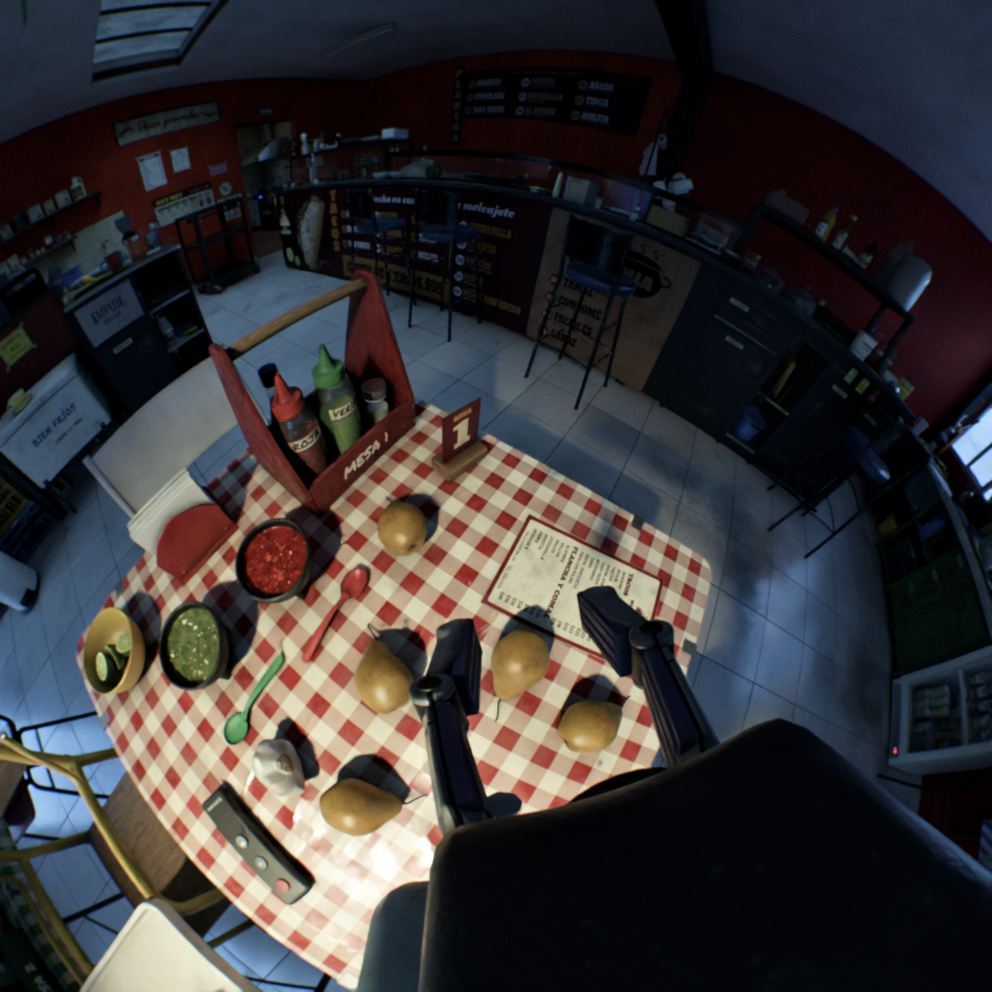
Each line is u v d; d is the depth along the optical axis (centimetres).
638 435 177.3
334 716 28.5
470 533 45.1
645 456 168.3
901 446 77.7
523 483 51.4
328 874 16.6
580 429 171.2
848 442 106.1
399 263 217.0
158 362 109.0
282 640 31.9
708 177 170.4
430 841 21.9
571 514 49.5
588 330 187.8
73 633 55.0
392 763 26.8
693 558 48.2
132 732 17.3
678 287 139.3
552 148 221.1
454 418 42.7
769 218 106.6
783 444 160.0
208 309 217.6
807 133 88.7
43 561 60.8
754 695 100.0
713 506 156.7
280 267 286.9
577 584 43.0
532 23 88.2
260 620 32.5
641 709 34.1
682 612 42.6
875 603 135.5
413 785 25.8
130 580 28.4
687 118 133.1
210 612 26.1
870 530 179.6
